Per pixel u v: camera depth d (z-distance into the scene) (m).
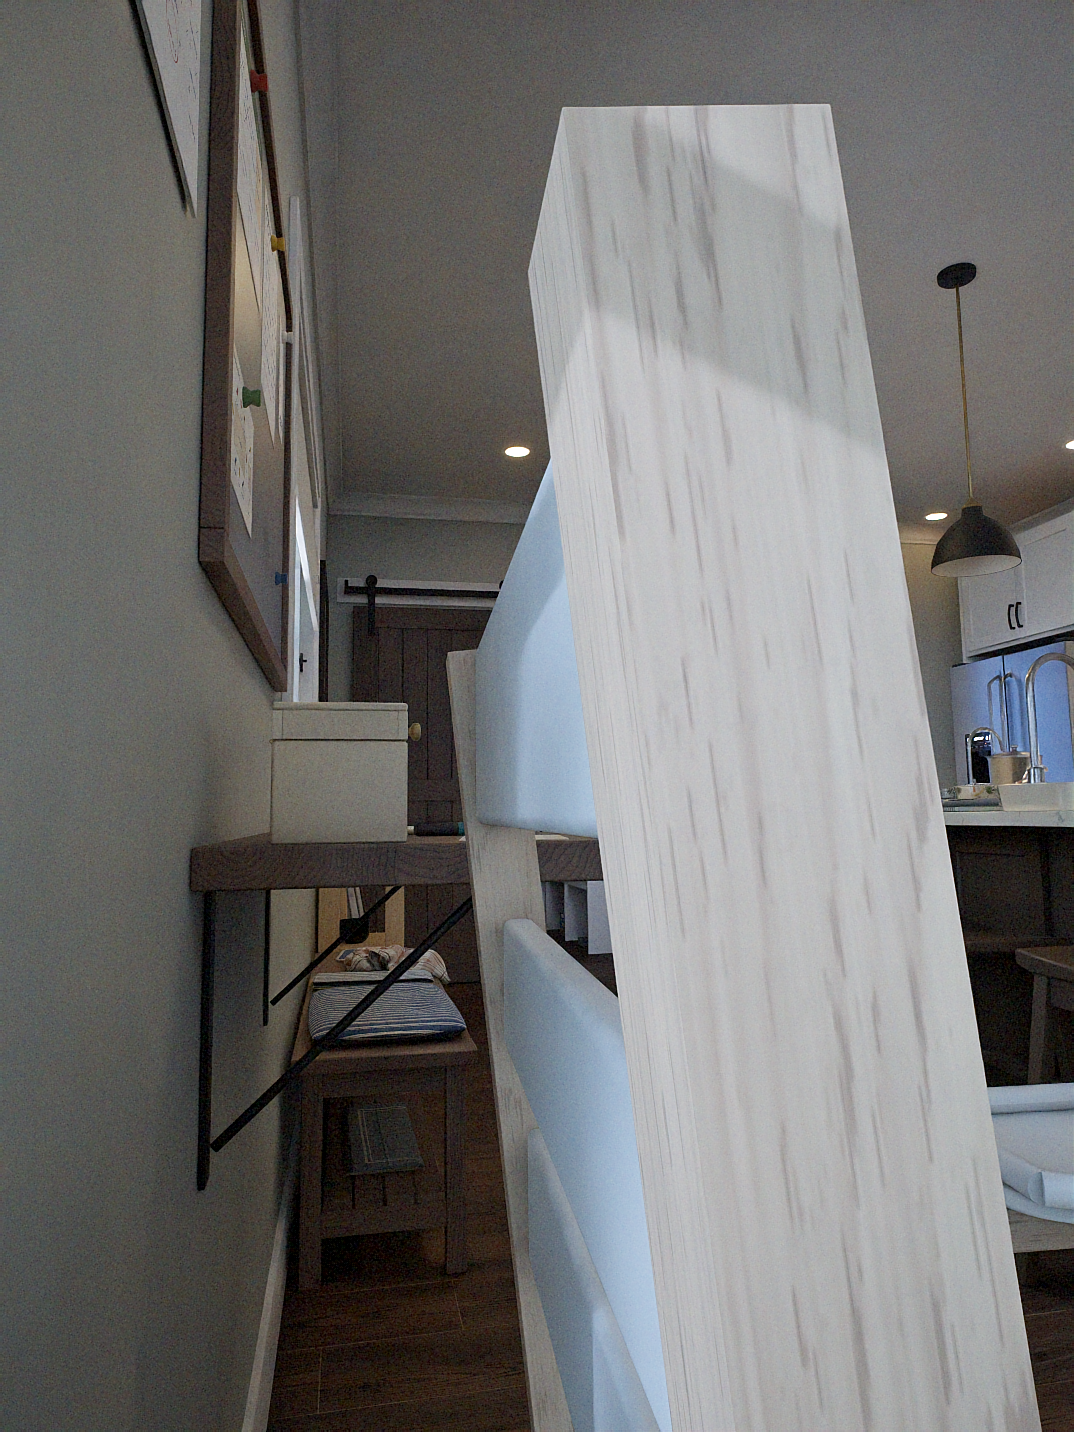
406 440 4.498
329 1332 1.660
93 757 0.468
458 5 2.082
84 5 0.441
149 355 0.589
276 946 1.710
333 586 5.209
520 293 3.239
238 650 1.080
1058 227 2.908
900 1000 0.091
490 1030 0.407
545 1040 0.278
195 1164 0.800
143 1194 0.594
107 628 0.493
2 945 0.346
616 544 0.094
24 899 0.369
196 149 0.720
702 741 0.092
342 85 2.306
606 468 0.095
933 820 0.094
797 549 0.095
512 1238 0.406
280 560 1.561
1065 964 1.757
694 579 0.093
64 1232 0.426
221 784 0.944
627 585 0.092
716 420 0.096
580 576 0.113
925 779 0.094
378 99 2.353
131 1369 0.564
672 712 0.092
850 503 0.097
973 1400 0.088
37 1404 0.391
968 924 2.358
